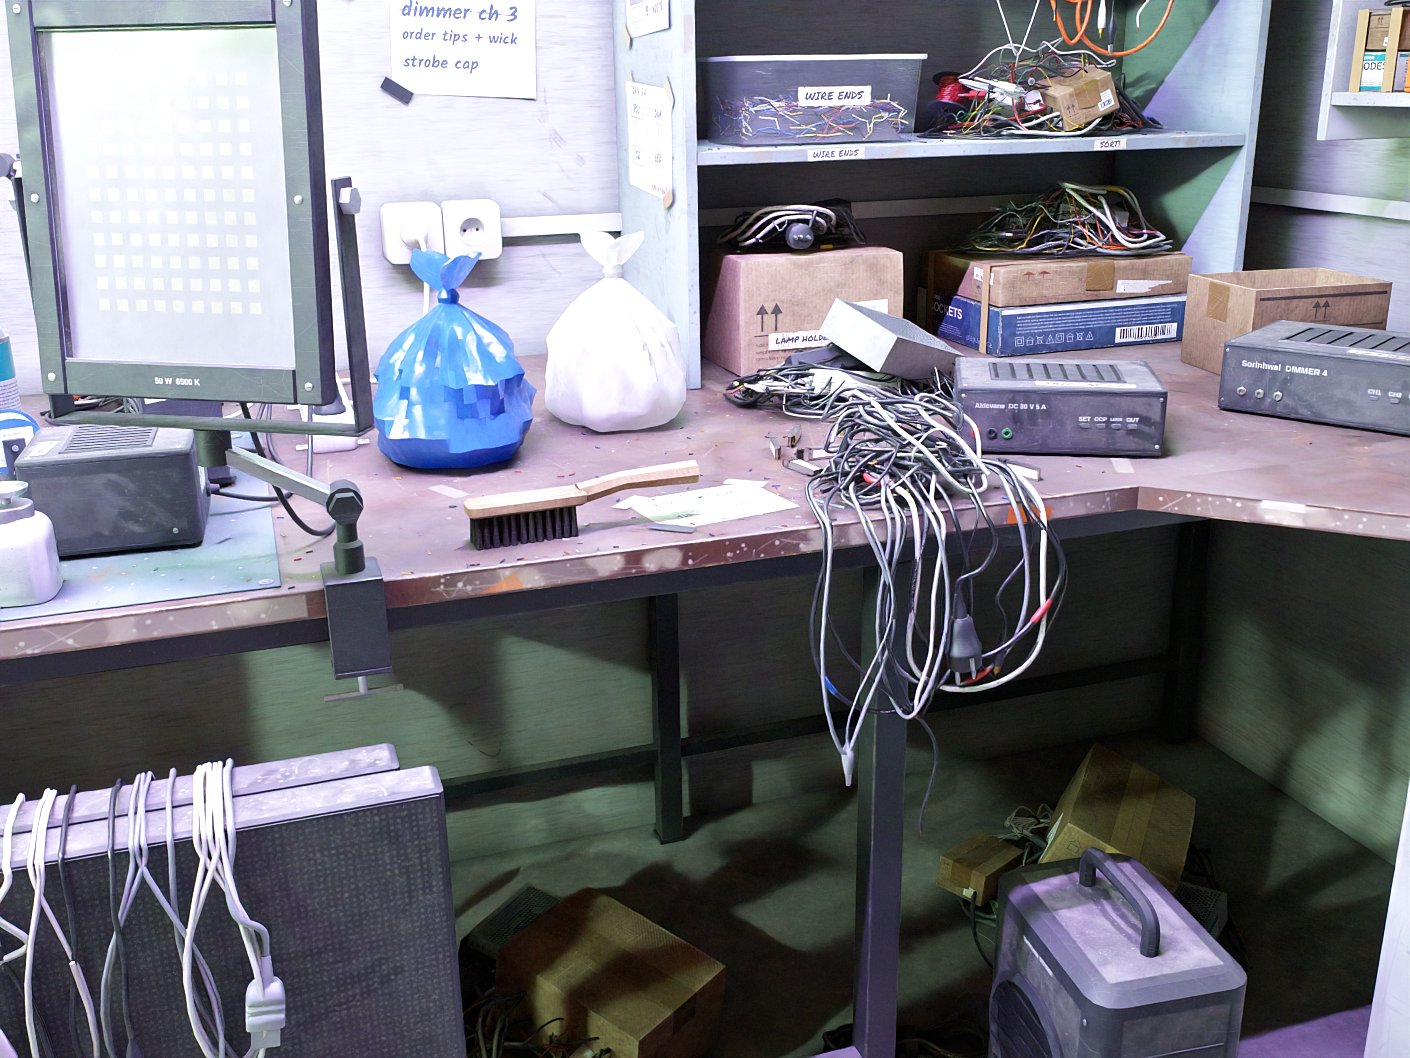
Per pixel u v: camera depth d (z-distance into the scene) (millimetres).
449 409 1483
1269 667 2556
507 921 2060
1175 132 2134
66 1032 1103
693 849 2398
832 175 2222
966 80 2043
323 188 1046
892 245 2294
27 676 1165
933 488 1371
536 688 2327
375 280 2041
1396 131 2028
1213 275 1996
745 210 2181
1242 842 2396
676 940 1898
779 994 2019
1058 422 1532
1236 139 2072
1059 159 2350
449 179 2033
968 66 2244
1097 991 1445
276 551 1269
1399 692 2263
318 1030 1178
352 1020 1187
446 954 1198
